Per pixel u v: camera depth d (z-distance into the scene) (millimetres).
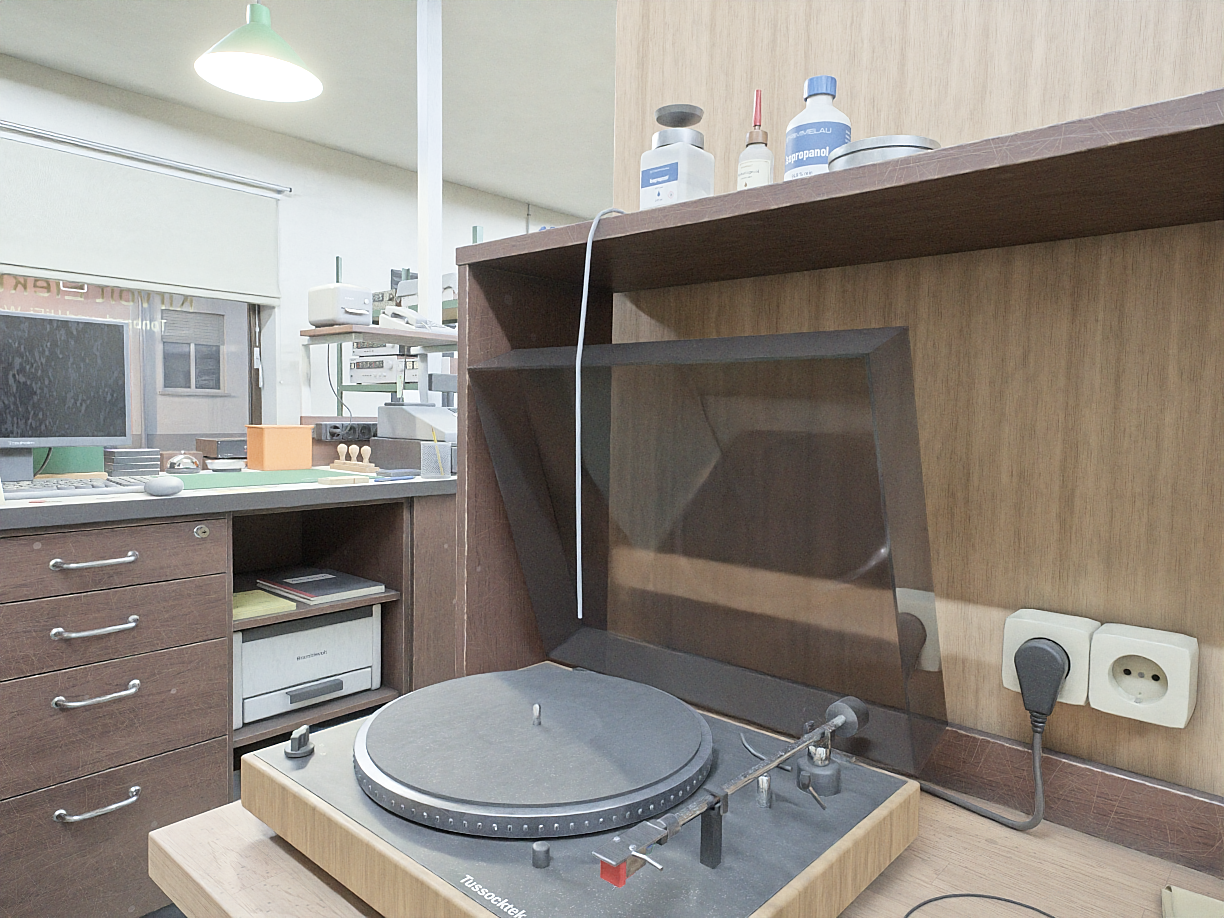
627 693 775
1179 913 589
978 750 766
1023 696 693
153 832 685
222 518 1758
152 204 4158
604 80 3801
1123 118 467
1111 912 601
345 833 572
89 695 1584
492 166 5164
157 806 1689
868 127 836
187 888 630
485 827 550
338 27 3337
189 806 1737
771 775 659
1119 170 517
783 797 622
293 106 4218
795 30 888
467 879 508
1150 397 682
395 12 3199
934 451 802
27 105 3777
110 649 1606
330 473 2254
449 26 3302
